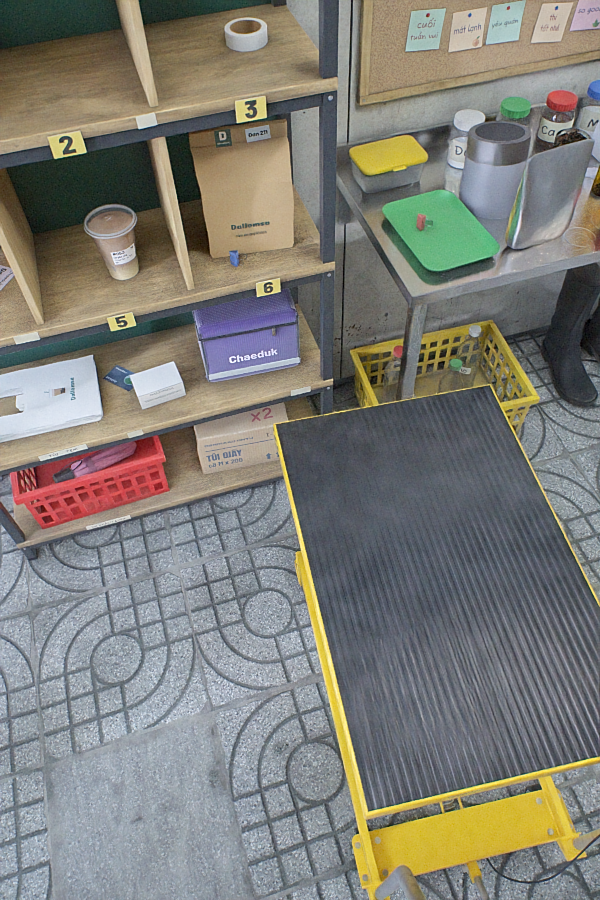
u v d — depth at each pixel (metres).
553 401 2.193
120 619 1.810
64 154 1.066
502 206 1.453
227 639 1.769
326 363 1.646
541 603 1.134
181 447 2.010
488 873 1.452
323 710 1.658
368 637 1.109
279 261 1.412
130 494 1.914
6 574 1.898
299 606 1.815
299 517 1.244
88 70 1.147
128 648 1.764
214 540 1.939
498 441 1.329
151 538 1.949
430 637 1.106
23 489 1.777
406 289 1.353
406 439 1.339
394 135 1.585
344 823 1.516
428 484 1.276
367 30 1.378
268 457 1.952
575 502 1.974
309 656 1.736
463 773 0.988
